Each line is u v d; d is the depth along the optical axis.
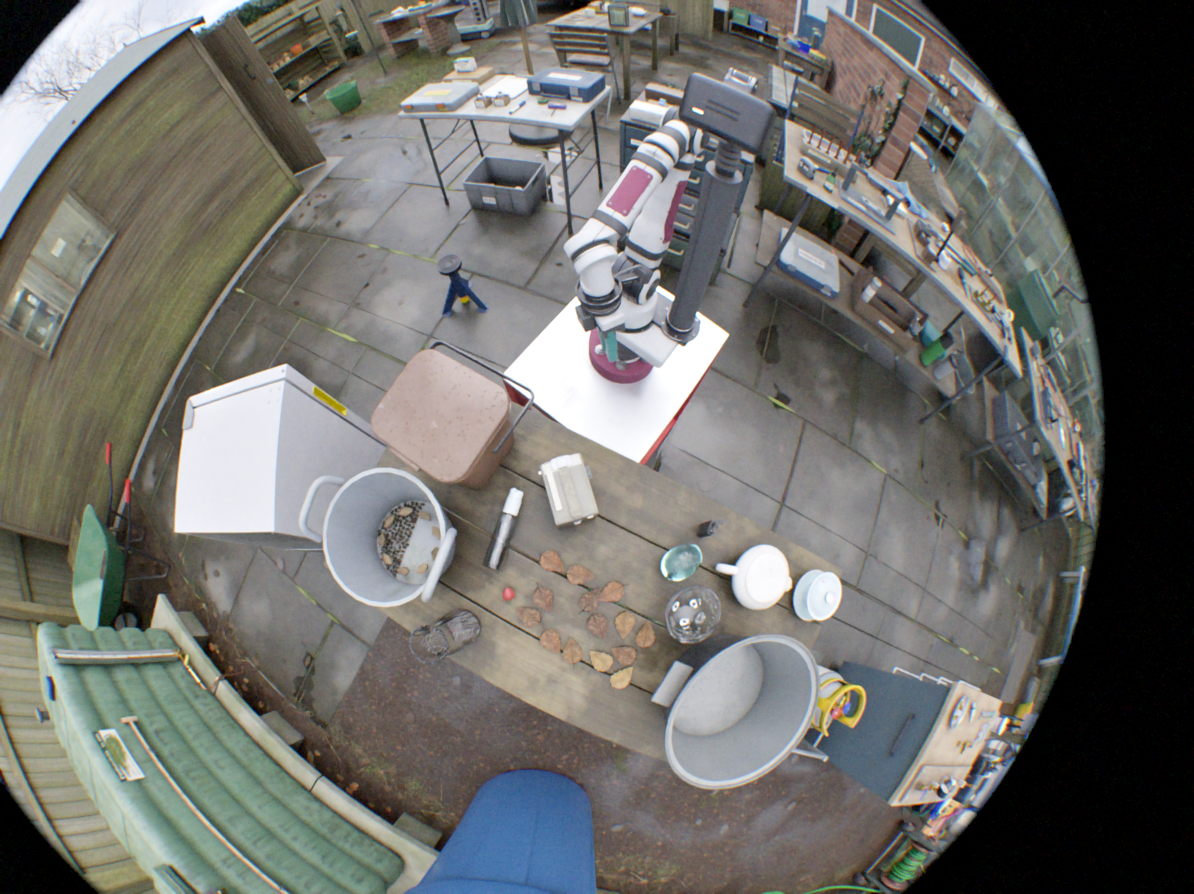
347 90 2.871
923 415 1.294
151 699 0.952
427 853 0.982
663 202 0.522
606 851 1.047
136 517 2.090
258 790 0.934
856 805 0.707
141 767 0.585
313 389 1.114
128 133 1.031
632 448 0.873
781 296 1.661
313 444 1.087
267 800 0.909
